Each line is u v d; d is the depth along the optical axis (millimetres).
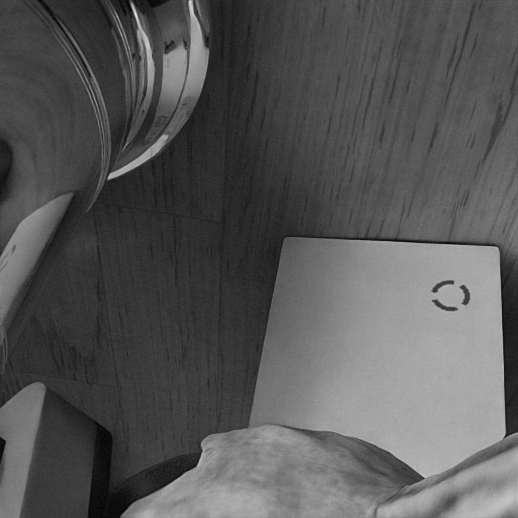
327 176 236
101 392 331
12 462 55
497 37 198
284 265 246
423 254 250
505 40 199
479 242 254
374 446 67
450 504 50
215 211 249
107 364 315
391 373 222
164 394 329
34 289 144
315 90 213
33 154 137
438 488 52
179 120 204
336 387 219
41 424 57
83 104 152
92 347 307
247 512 53
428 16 195
